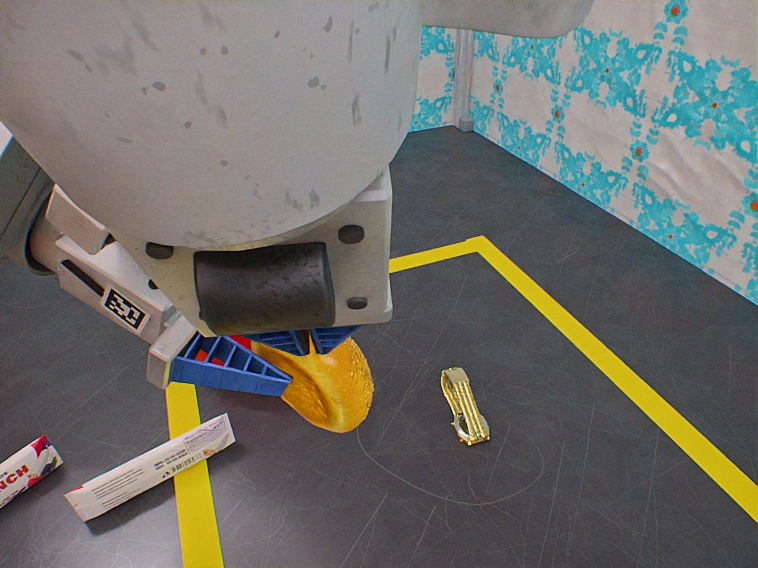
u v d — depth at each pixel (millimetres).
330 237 118
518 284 718
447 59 1173
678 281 714
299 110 65
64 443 514
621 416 525
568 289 706
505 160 1080
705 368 576
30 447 460
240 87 58
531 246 799
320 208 85
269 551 421
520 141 1074
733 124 638
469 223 863
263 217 80
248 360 254
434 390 563
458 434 506
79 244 204
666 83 715
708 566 398
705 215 709
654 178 777
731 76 624
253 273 118
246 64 56
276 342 207
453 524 437
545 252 784
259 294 119
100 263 241
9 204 219
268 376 255
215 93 58
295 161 72
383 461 491
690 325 637
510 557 412
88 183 72
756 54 589
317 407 265
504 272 743
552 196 938
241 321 123
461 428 510
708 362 584
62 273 255
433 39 1135
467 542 423
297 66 59
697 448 489
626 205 844
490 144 1157
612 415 527
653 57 724
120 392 571
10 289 742
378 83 72
